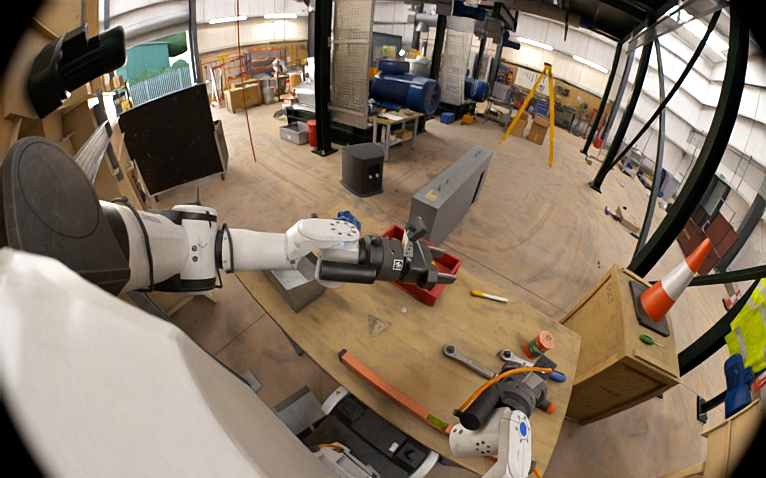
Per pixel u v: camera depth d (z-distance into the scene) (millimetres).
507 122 5563
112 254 86
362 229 1020
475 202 2751
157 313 530
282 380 1196
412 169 3211
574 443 890
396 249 460
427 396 555
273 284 758
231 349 1271
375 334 682
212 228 306
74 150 457
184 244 253
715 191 2861
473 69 9621
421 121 4217
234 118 4986
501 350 659
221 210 2275
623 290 852
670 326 661
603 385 752
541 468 374
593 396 823
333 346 643
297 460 61
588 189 3675
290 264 386
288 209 2362
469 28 3679
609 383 724
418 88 3299
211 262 305
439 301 787
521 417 259
